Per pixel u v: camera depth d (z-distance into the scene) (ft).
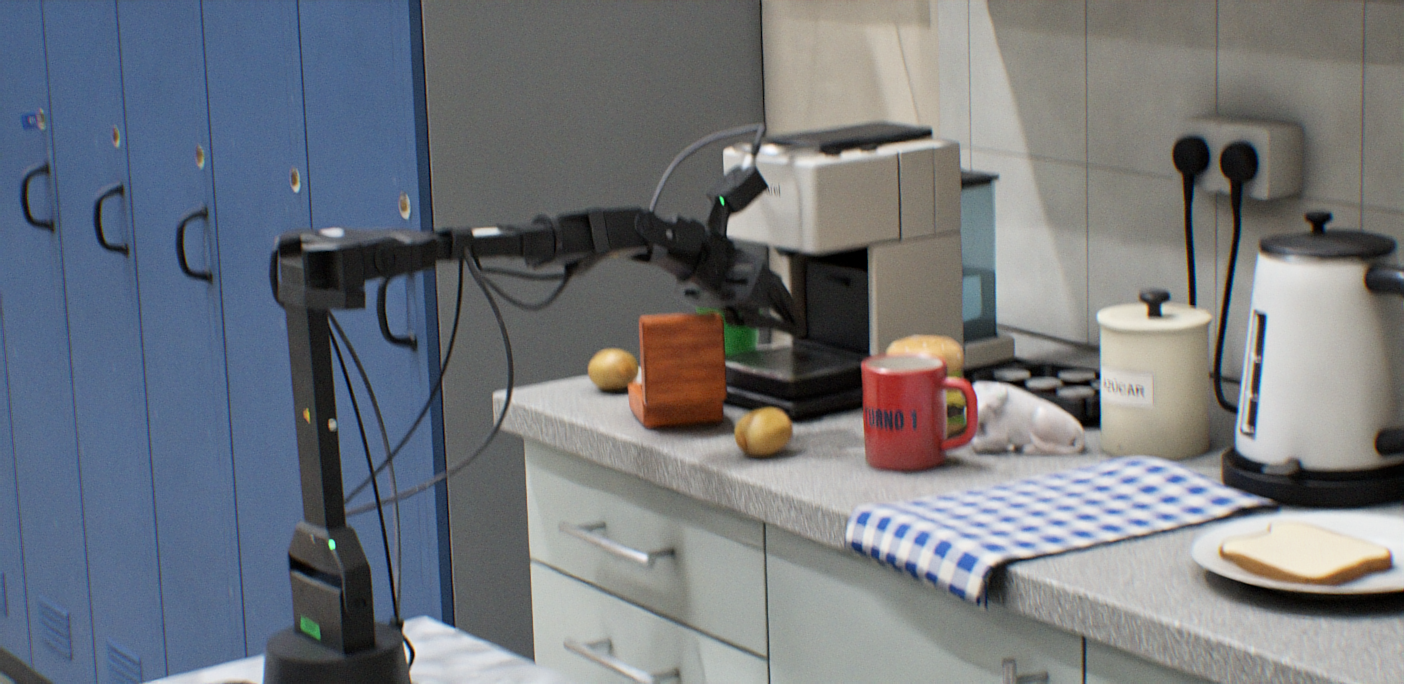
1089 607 7.247
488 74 10.998
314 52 11.509
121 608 14.297
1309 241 7.998
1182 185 9.418
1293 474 7.867
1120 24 9.795
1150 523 7.815
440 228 10.985
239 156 12.282
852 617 8.325
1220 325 9.259
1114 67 9.852
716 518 8.879
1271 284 8.010
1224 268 9.532
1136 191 9.848
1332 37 8.970
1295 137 9.115
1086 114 10.011
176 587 13.623
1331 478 7.963
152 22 12.884
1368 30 8.838
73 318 14.286
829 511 8.173
